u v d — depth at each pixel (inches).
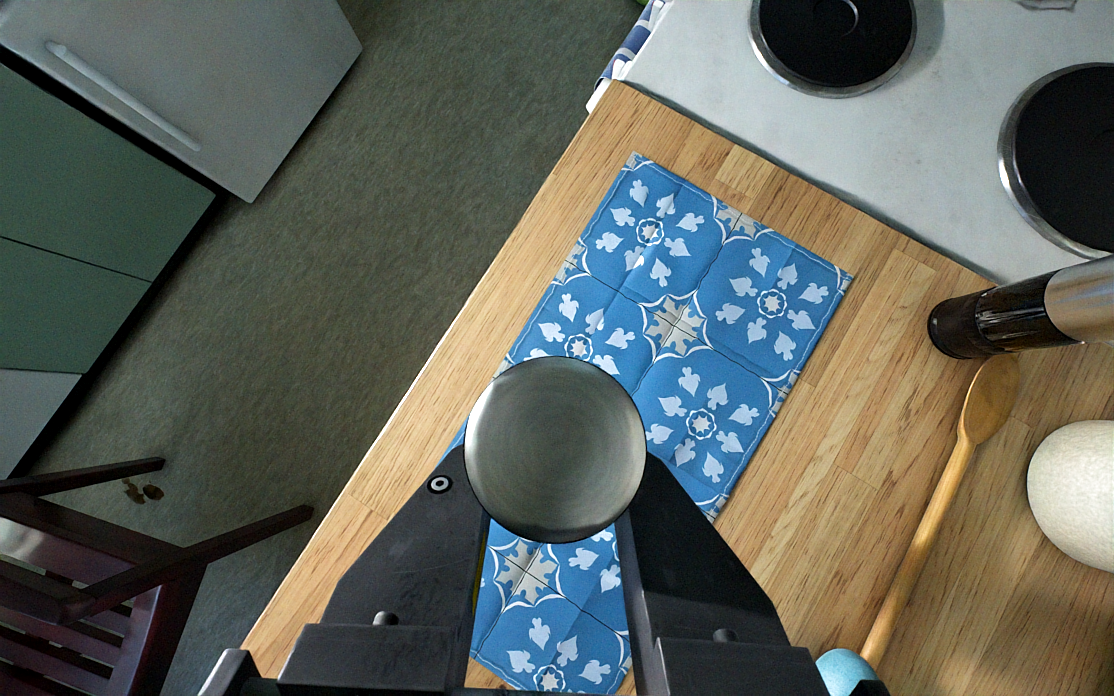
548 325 16.12
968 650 14.34
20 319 40.91
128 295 48.46
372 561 4.89
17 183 35.72
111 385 53.12
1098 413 15.10
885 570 14.72
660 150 16.84
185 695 48.48
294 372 52.52
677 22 17.82
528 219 16.68
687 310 16.00
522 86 56.05
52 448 52.43
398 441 15.83
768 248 16.18
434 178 54.93
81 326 45.92
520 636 14.85
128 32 35.11
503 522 4.88
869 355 15.61
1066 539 13.96
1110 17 17.19
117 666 32.03
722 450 15.36
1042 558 14.60
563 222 16.62
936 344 15.48
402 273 53.56
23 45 30.66
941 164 16.70
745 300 15.97
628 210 16.55
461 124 55.70
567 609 14.89
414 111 56.16
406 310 52.97
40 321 42.42
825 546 14.88
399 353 52.35
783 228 16.29
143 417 52.50
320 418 51.73
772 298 15.95
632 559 5.30
